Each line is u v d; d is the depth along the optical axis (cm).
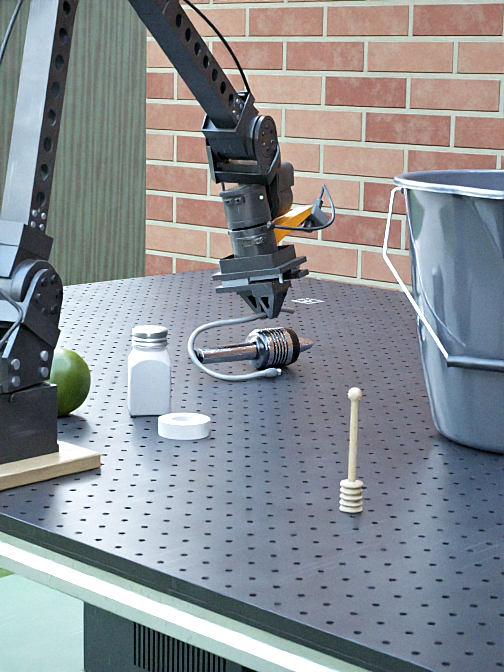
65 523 125.3
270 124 184.8
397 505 132.1
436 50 263.9
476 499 134.4
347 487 129.2
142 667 208.6
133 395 163.4
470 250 143.8
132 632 209.3
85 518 126.7
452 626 103.6
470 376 147.8
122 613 119.6
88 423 160.3
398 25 268.9
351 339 213.0
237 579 112.3
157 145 315.3
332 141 282.6
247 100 180.9
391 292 258.7
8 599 246.2
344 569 115.0
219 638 111.9
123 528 124.2
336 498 134.0
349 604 107.5
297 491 136.0
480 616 105.6
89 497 132.9
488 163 259.3
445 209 144.9
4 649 225.2
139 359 163.0
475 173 166.6
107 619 212.9
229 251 304.6
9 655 222.9
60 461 139.0
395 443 154.1
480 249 143.1
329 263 286.7
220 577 112.7
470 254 143.9
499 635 102.1
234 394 175.8
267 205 187.2
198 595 111.2
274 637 107.6
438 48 263.6
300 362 195.7
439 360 150.8
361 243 280.8
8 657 222.2
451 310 147.3
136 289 256.9
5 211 142.1
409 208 151.7
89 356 197.2
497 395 146.8
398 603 107.9
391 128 272.8
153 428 158.6
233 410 167.6
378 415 166.4
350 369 191.7
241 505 131.3
